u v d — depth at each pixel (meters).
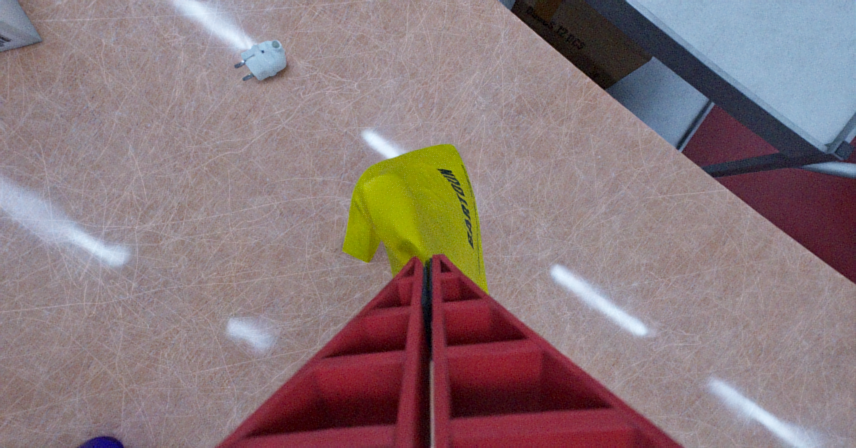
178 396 0.464
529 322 0.510
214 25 0.437
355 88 0.460
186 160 0.444
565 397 0.052
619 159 0.507
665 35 0.495
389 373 0.057
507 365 0.056
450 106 0.475
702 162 1.445
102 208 0.438
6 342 0.439
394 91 0.465
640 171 0.512
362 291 0.480
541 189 0.497
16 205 0.429
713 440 0.556
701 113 0.877
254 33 0.442
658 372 0.538
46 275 0.438
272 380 0.475
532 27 0.757
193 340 0.461
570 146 0.497
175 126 0.440
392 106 0.467
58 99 0.426
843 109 0.543
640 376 0.535
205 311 0.460
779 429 0.566
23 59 0.420
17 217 0.430
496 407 0.062
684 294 0.534
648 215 0.518
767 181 1.481
